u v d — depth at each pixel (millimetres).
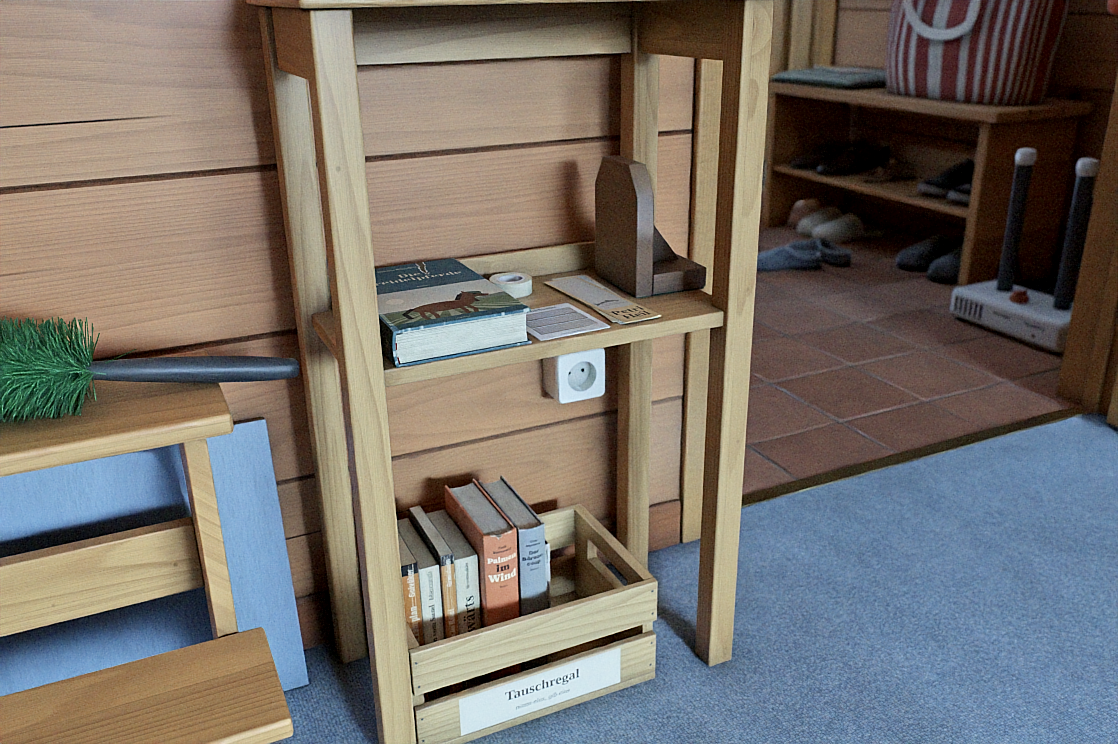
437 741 989
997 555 1318
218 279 974
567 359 1131
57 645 973
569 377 1161
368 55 916
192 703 761
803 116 3011
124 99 885
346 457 1039
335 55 712
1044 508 1433
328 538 1062
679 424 1296
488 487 1108
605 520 1285
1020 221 2118
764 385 1892
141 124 897
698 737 1008
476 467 1181
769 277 2579
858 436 1670
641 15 1015
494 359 863
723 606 1086
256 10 907
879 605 1216
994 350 2048
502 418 1173
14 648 957
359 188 752
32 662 966
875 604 1218
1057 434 1665
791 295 2428
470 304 878
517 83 1041
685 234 1199
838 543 1352
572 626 1016
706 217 1188
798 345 2093
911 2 2408
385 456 840
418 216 1042
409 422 1121
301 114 901
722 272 947
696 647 1129
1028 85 2274
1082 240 1999
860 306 2338
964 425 1705
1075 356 1766
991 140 2276
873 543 1351
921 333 2152
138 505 987
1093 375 1727
